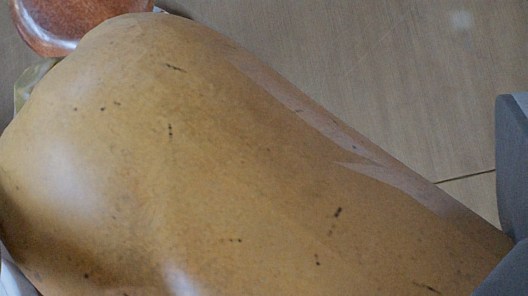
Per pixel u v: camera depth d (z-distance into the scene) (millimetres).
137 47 152
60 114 147
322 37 431
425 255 144
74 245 146
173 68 150
